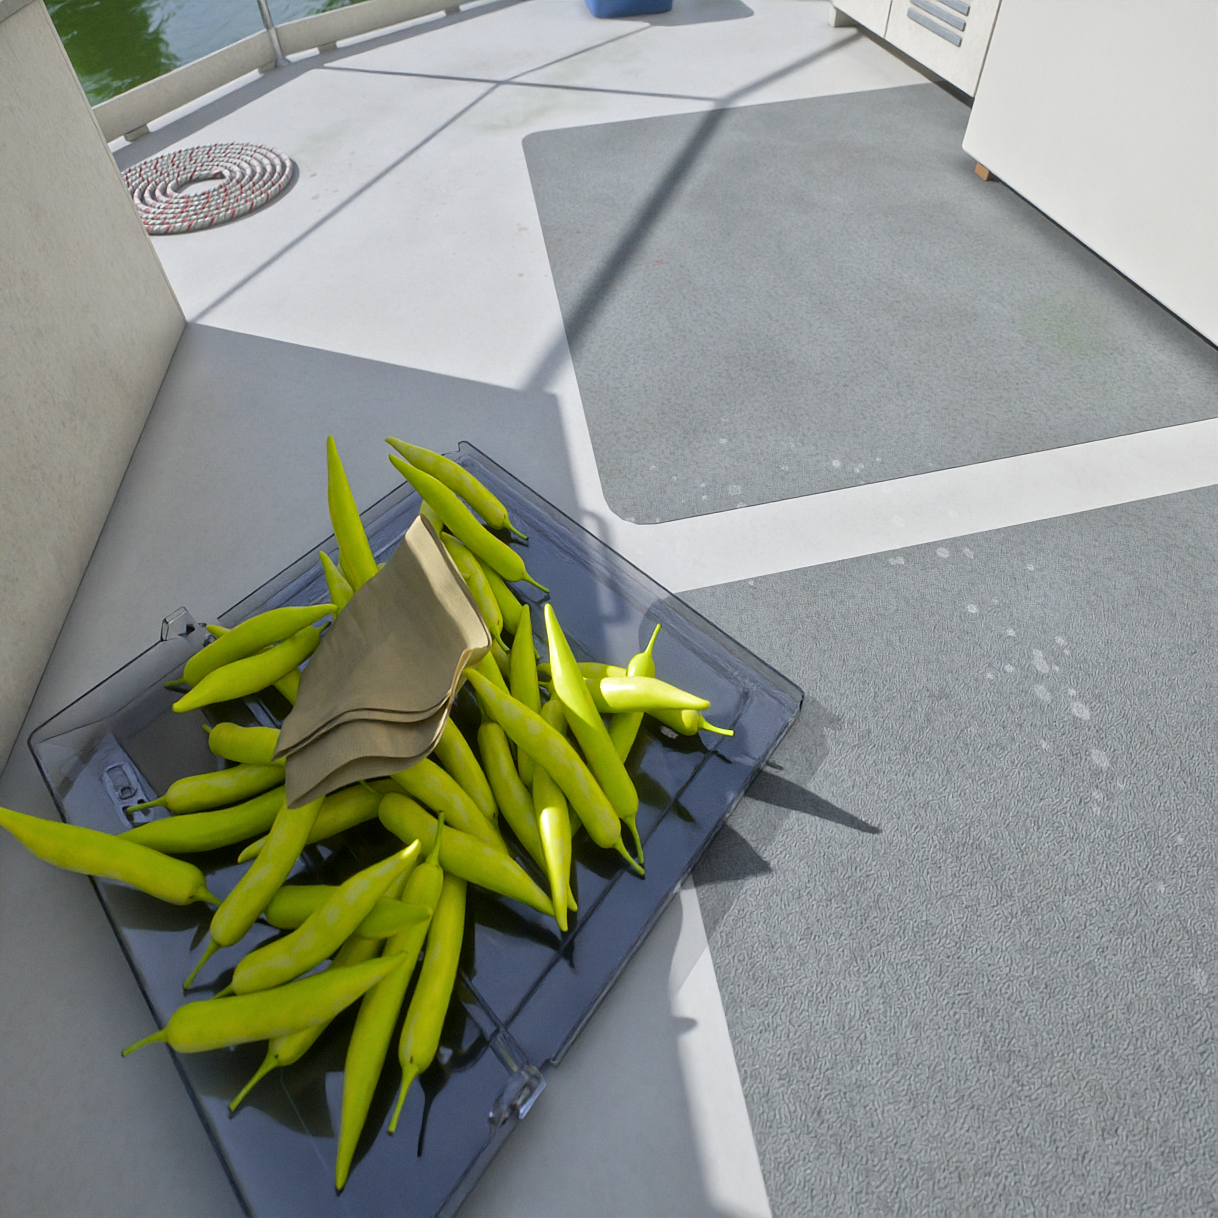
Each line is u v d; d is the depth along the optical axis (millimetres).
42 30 780
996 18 1260
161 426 881
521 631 613
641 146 1404
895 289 1021
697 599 675
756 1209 397
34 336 698
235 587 708
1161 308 962
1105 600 655
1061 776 550
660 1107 428
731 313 998
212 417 889
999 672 611
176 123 1595
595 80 1678
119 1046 459
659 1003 463
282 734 495
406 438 849
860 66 1667
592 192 1275
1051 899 493
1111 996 455
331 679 567
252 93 1712
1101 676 604
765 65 1700
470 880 473
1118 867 505
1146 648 620
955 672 613
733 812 542
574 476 794
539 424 856
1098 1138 410
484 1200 404
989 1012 452
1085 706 587
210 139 1522
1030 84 1099
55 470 703
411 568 576
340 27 1925
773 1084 432
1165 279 919
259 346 991
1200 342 908
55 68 795
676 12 2039
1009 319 960
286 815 462
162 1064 451
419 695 523
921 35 1467
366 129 1526
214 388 930
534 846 497
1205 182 852
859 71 1644
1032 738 571
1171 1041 438
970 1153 408
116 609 695
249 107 1647
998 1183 399
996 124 1183
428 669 546
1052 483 757
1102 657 616
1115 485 751
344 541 594
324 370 947
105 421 799
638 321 994
